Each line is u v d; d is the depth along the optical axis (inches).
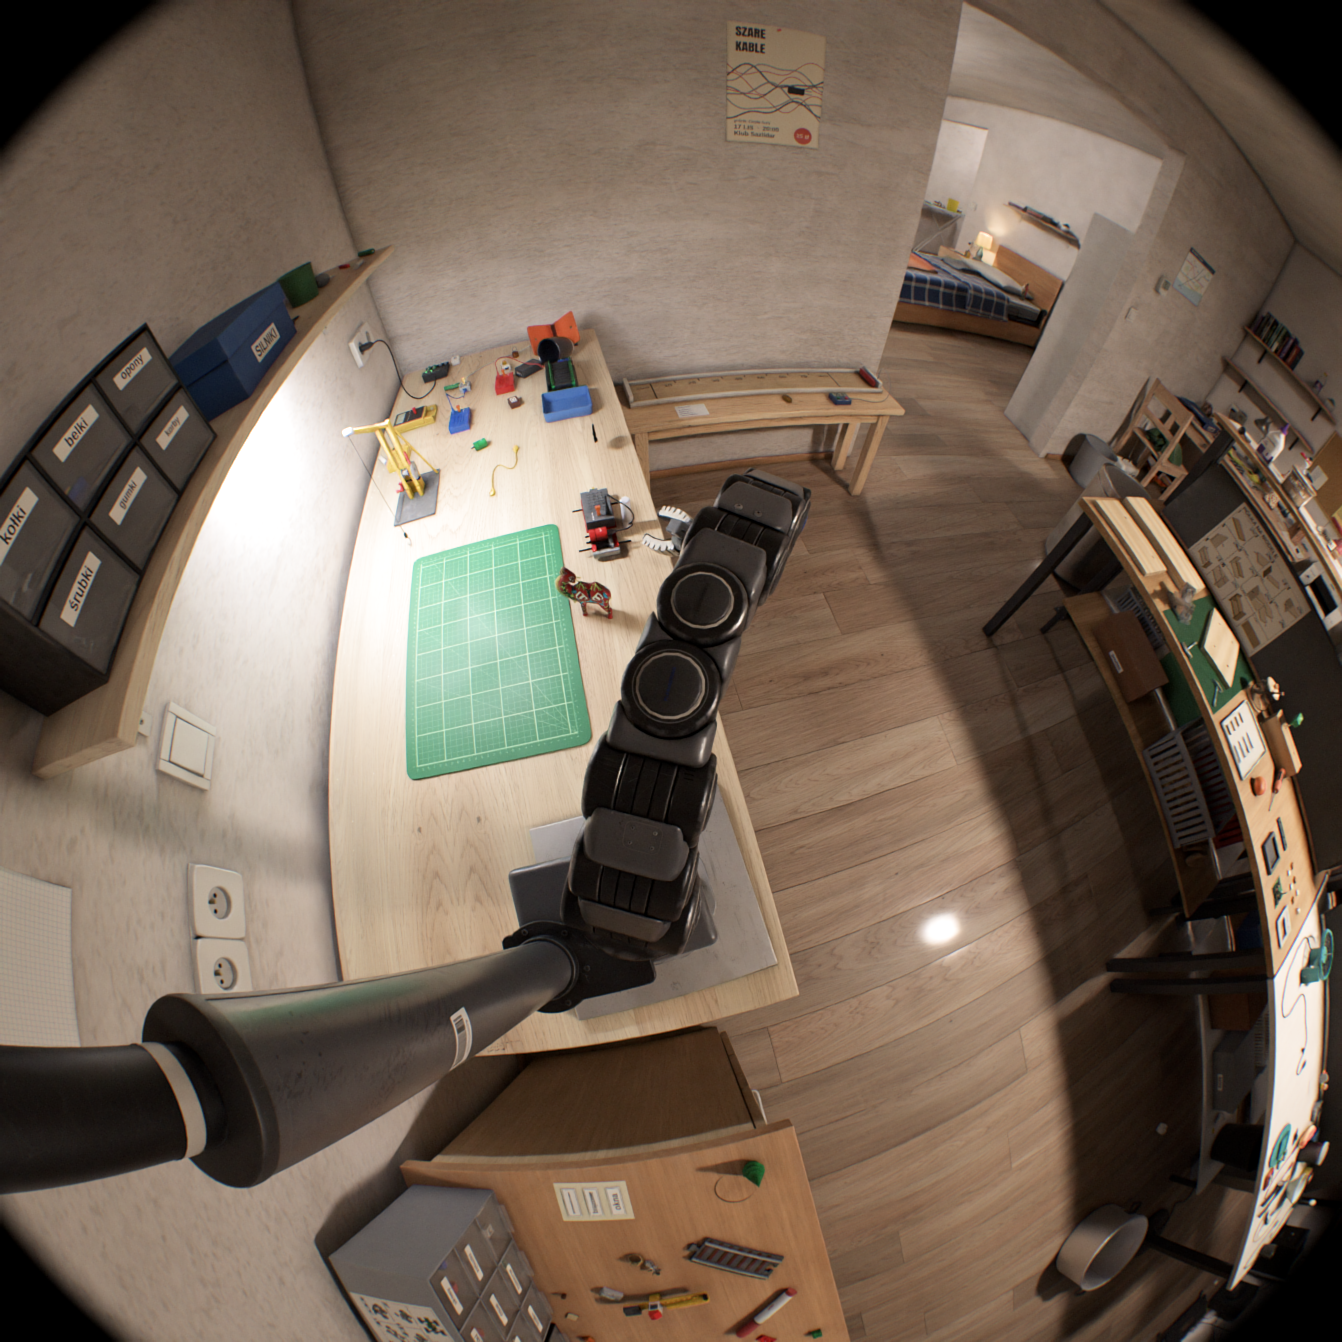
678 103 25.70
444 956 21.64
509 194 32.59
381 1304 5.91
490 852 24.27
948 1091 38.12
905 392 96.13
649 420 56.21
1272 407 40.76
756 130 29.32
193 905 12.34
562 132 27.11
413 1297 6.63
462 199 31.40
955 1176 31.98
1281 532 46.51
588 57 18.98
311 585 28.31
